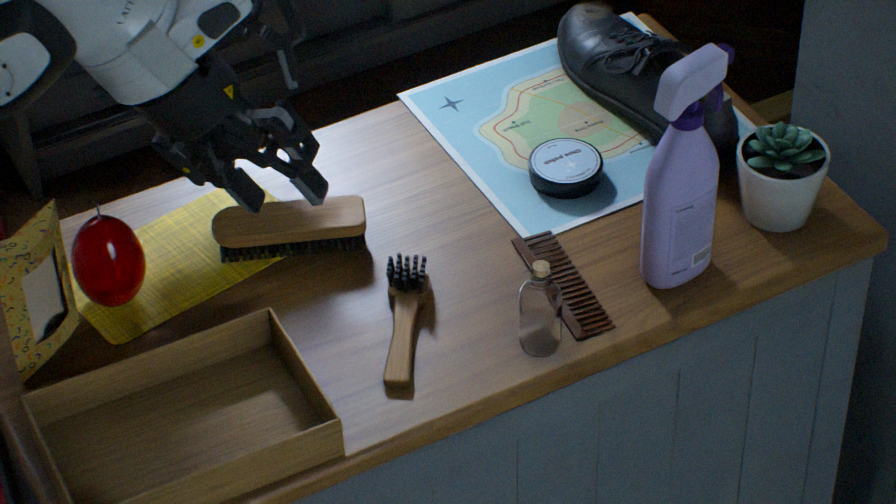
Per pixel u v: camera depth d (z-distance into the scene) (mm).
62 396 1689
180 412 1707
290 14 1853
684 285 1818
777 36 3587
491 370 1741
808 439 2036
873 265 2041
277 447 1622
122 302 1795
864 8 1892
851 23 1921
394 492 1730
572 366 1746
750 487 2036
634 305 1799
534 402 1753
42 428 1697
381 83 3511
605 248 1860
